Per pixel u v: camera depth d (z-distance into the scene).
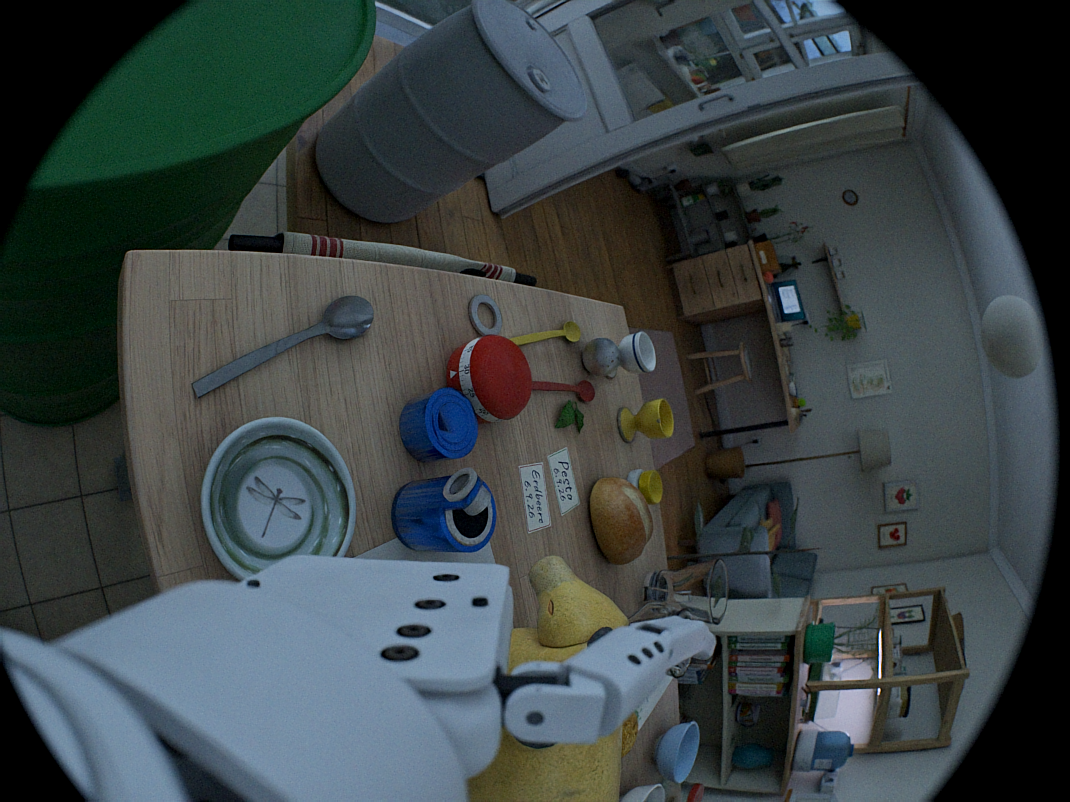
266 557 0.244
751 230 3.489
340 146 1.166
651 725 0.591
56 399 0.551
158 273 0.212
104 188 0.192
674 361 3.306
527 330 0.472
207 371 0.237
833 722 1.713
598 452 0.545
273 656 0.050
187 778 0.058
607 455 0.560
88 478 0.753
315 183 1.279
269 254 0.272
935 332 2.661
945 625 1.563
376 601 0.121
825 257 3.184
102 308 0.368
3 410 0.578
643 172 3.348
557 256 2.287
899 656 1.525
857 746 1.415
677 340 3.446
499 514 0.409
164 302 0.216
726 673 1.516
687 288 3.402
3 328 0.277
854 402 3.238
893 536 3.085
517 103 0.959
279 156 1.176
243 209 1.092
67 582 0.674
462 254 1.762
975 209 1.742
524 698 0.091
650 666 0.107
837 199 2.986
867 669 1.995
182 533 0.216
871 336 3.054
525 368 0.390
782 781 1.350
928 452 2.837
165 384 0.216
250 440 0.241
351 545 0.299
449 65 0.894
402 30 1.613
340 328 0.308
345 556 0.295
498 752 0.246
